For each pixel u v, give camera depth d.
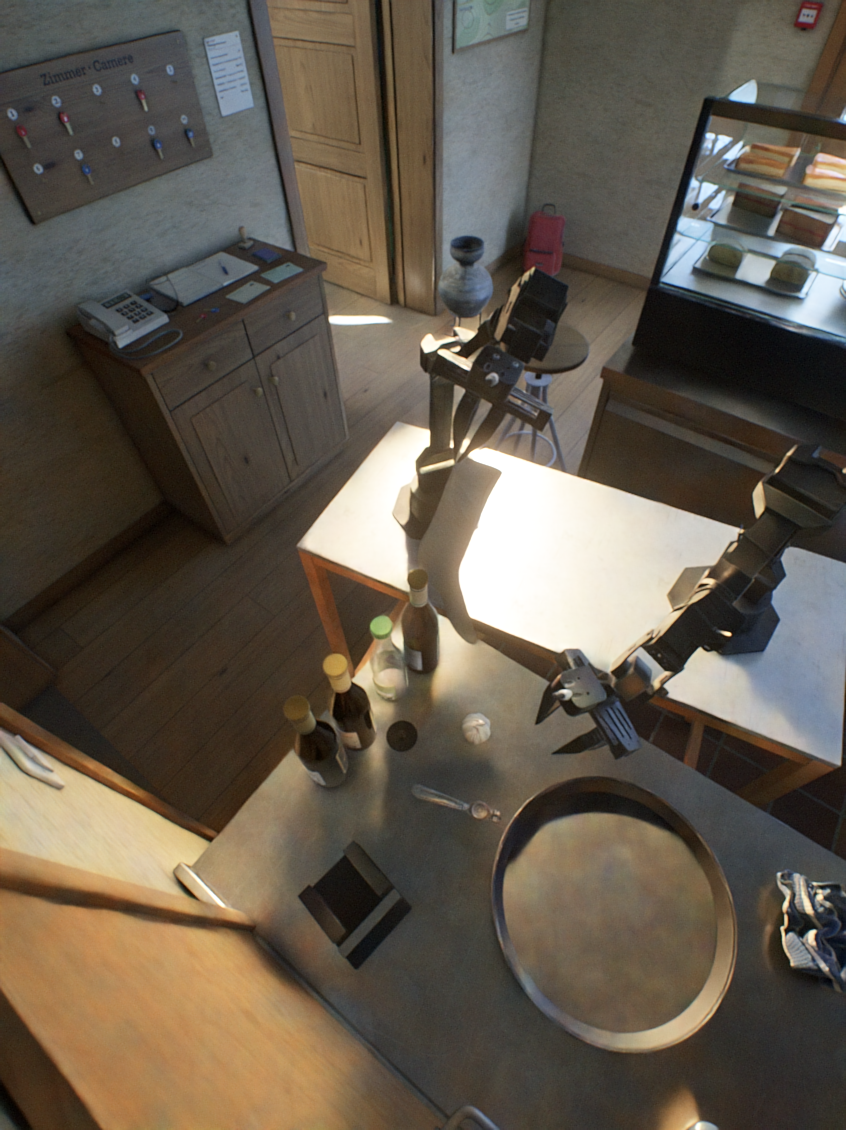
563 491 1.285
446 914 0.780
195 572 2.280
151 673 2.003
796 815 1.666
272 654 2.043
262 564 2.299
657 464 1.725
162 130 1.681
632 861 0.813
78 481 2.040
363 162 2.966
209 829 1.534
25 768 0.658
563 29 2.940
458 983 0.730
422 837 0.843
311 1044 0.506
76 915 0.361
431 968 0.741
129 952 0.376
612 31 2.821
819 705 0.957
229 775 1.777
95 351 1.700
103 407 1.986
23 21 1.304
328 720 0.960
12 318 1.612
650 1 2.648
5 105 1.345
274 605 2.174
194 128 1.756
